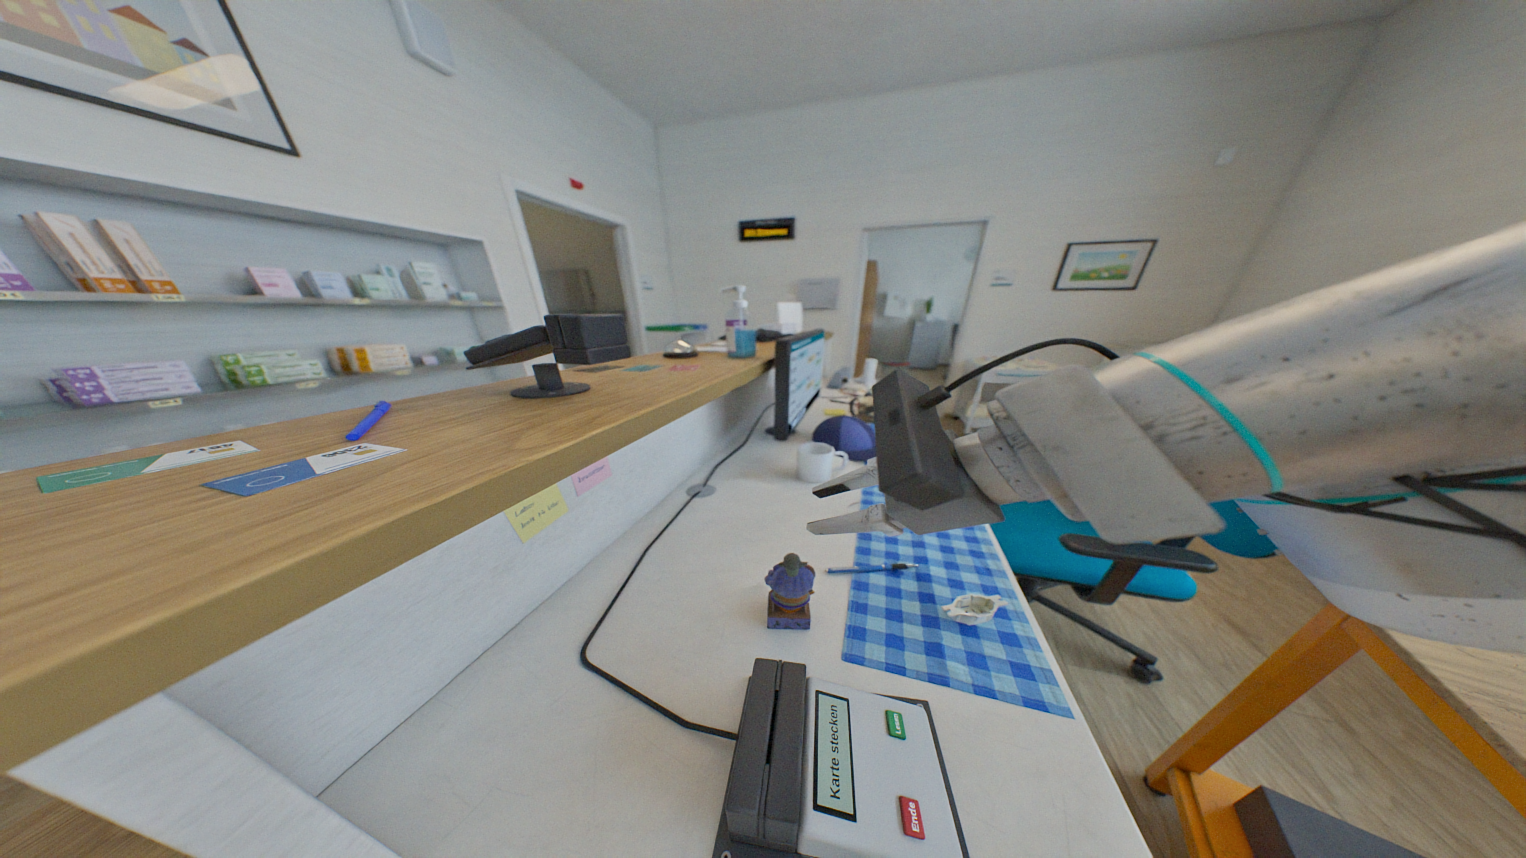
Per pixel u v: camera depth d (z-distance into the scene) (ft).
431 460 0.920
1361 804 2.423
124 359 3.308
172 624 0.460
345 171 4.484
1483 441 0.385
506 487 0.871
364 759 1.053
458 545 1.241
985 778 1.007
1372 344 0.406
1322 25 6.314
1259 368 0.455
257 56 3.775
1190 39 6.656
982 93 7.810
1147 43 6.754
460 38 5.411
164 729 0.486
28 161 2.494
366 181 4.673
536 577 1.575
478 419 1.269
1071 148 7.820
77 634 0.425
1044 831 0.904
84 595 0.484
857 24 6.291
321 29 4.151
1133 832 0.902
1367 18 6.166
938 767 0.976
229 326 3.817
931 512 0.726
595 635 1.454
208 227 3.619
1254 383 0.454
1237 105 6.955
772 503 2.447
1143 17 6.154
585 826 0.915
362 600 1.013
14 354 2.883
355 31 4.402
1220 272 8.062
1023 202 8.429
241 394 3.434
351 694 1.019
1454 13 5.333
